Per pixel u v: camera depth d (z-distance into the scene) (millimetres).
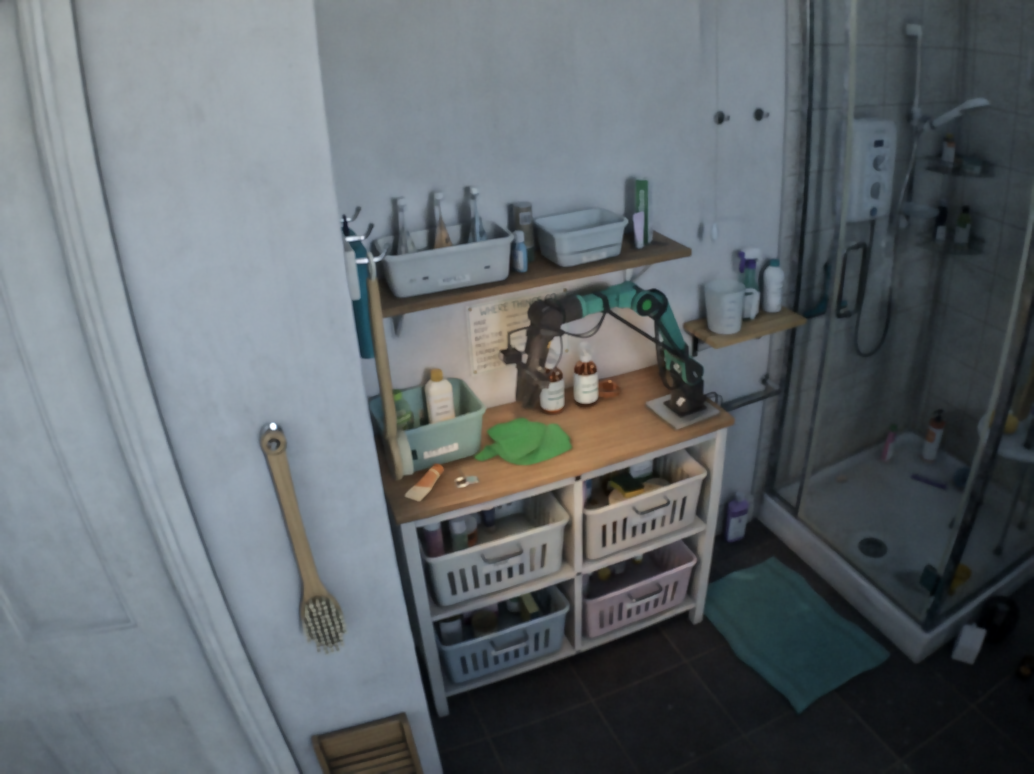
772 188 2134
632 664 2056
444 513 1656
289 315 906
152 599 1039
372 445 1014
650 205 1870
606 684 1993
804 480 2360
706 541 2040
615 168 1915
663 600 2161
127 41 724
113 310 804
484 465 1764
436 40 1632
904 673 1839
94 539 975
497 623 2054
